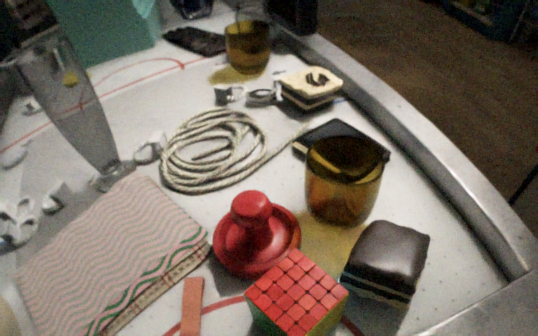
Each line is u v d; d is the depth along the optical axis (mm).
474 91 1722
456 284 326
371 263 267
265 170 373
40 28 1434
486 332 271
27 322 302
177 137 379
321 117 414
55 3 344
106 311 301
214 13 591
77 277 313
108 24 433
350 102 431
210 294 315
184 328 297
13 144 420
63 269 316
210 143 391
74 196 363
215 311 309
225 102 425
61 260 321
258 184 365
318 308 245
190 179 368
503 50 2096
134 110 428
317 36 461
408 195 365
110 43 475
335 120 392
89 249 325
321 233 341
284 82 388
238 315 308
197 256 326
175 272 320
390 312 313
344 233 342
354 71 412
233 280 321
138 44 502
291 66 471
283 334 245
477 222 336
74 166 384
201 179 355
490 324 274
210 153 380
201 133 399
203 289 314
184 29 538
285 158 381
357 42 1898
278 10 459
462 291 323
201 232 333
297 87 379
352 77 404
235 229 327
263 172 372
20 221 341
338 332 305
